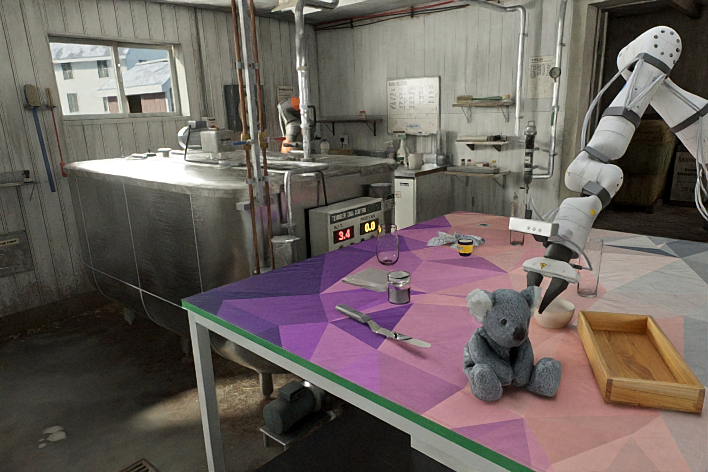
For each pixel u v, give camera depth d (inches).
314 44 200.79
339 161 104.86
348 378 39.48
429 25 166.97
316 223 85.27
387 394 37.12
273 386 104.16
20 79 127.66
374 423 76.23
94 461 83.88
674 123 42.72
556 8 140.22
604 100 278.47
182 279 91.91
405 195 162.11
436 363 41.26
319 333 47.50
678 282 57.10
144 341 126.96
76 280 144.81
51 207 137.25
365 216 90.56
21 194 131.42
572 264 37.72
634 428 32.43
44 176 134.87
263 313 52.63
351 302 54.69
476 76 160.05
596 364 37.83
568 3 137.96
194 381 107.28
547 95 146.76
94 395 103.48
